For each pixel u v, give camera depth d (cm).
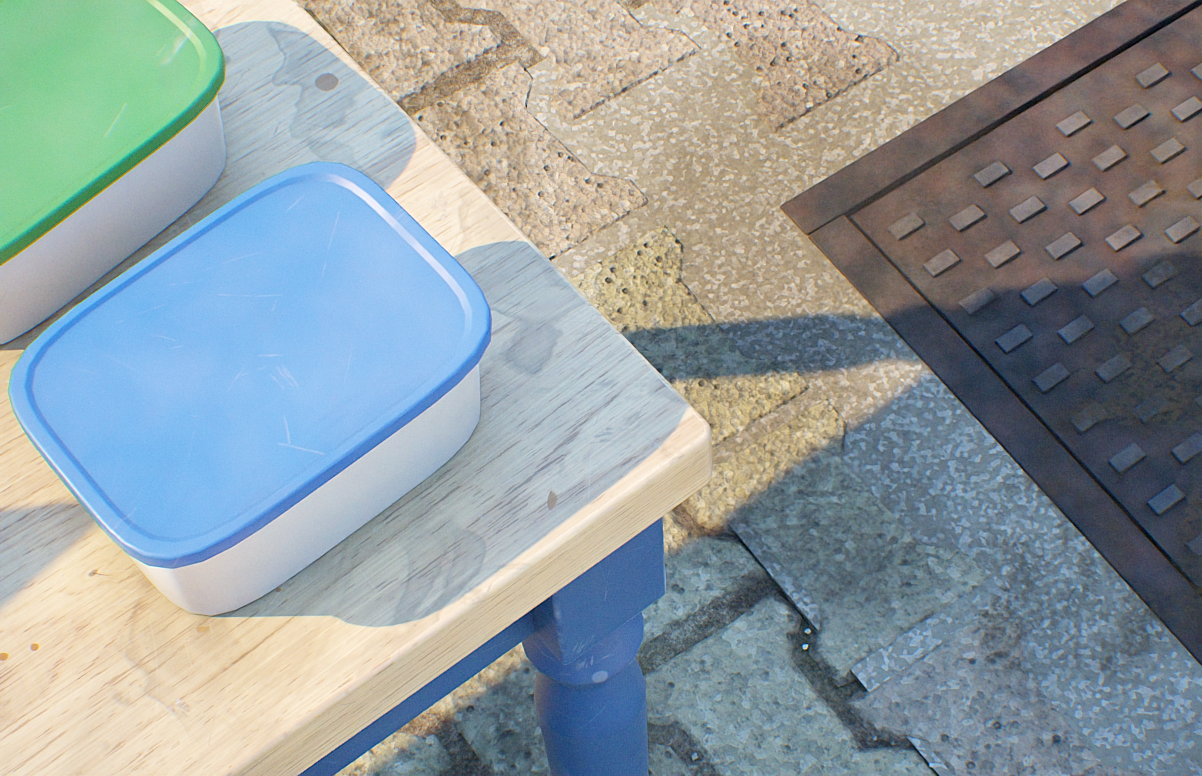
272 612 97.5
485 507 99.7
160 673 96.3
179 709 95.3
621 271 200.3
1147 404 190.7
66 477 93.3
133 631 97.4
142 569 97.3
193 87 103.9
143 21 106.3
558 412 102.1
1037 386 192.3
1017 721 176.5
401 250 98.6
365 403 94.6
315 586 98.1
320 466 93.0
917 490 187.8
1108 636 180.0
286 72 113.2
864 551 184.9
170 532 91.9
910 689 178.4
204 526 91.9
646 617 182.8
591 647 113.0
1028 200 202.2
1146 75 209.1
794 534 186.0
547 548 98.6
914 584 183.1
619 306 198.4
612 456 100.8
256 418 94.5
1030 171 204.4
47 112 103.7
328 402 94.7
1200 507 185.8
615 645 116.5
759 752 176.2
